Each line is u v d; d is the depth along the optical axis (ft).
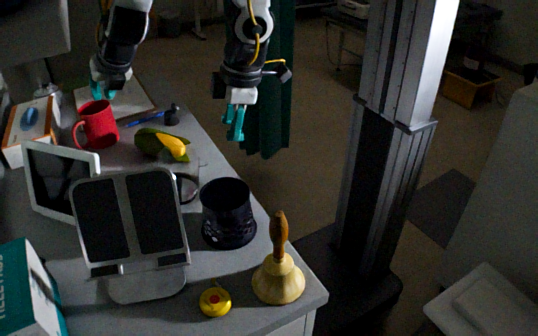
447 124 8.455
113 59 1.932
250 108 5.736
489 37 11.844
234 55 1.694
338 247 4.388
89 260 1.583
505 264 3.534
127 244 1.615
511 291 3.076
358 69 11.115
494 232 3.572
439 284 4.894
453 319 2.898
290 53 5.358
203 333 1.542
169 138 2.502
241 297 1.698
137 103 3.294
